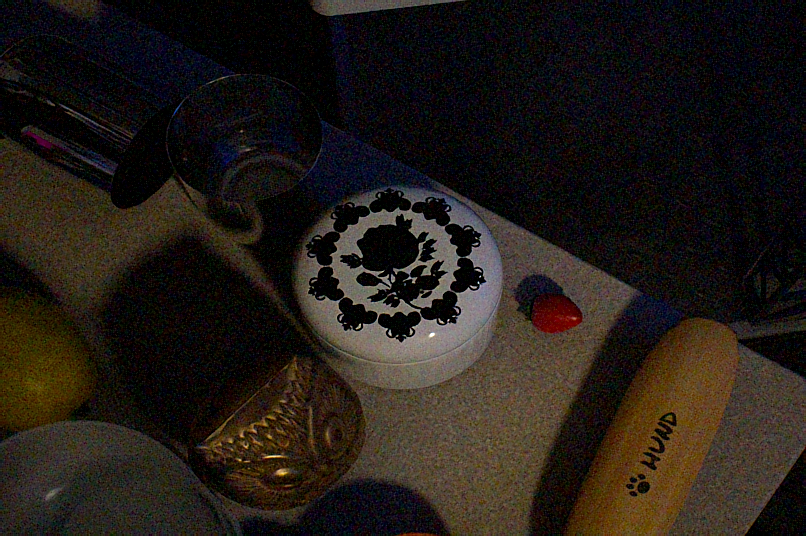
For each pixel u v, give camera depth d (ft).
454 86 5.386
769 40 5.423
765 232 5.118
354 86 5.399
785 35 5.430
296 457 2.243
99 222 2.735
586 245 5.122
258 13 6.201
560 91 5.365
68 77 2.593
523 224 5.161
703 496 2.491
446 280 2.330
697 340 2.485
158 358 2.625
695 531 2.466
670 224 5.143
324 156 2.482
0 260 2.709
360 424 2.370
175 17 6.206
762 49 5.409
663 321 2.624
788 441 2.525
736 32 5.441
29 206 2.752
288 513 2.503
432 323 2.308
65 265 2.702
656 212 5.163
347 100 5.379
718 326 2.498
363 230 2.368
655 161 5.242
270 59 6.111
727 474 2.505
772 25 5.448
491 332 2.534
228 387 2.262
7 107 2.600
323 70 6.083
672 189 5.196
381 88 5.391
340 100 5.383
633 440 2.409
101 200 2.753
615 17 5.481
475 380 2.592
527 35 5.461
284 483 2.274
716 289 5.040
